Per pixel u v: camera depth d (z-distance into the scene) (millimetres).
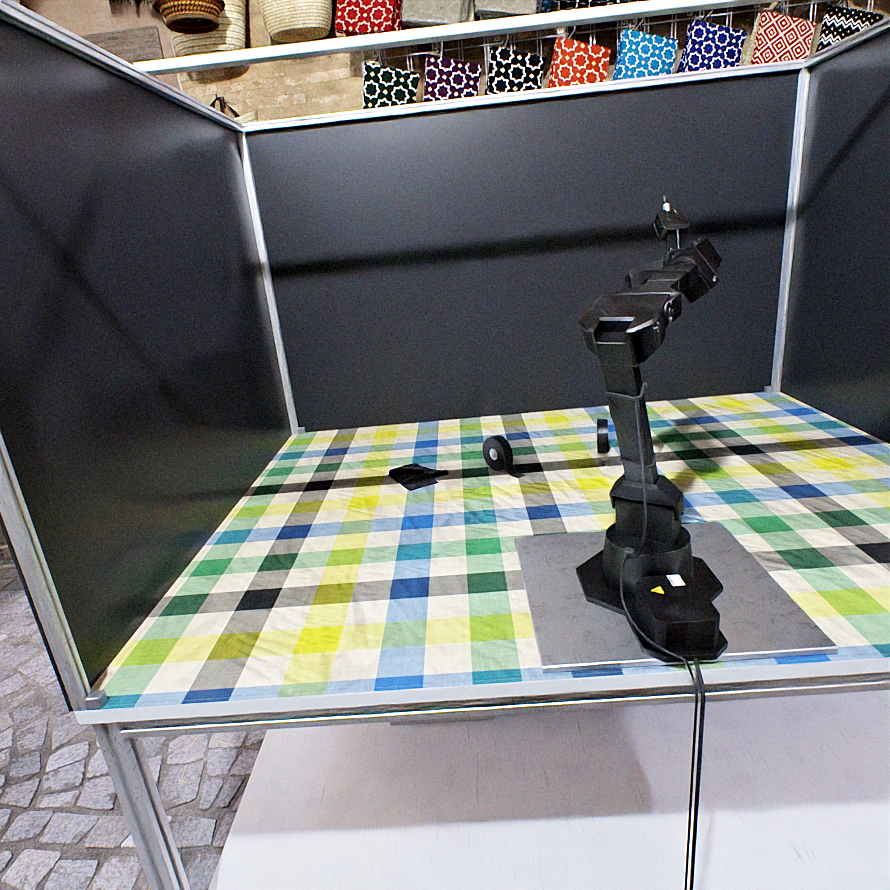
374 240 1828
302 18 2407
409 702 832
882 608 887
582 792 1289
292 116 2725
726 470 1404
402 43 1161
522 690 821
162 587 1114
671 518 911
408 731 1496
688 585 870
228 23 2441
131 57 2807
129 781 903
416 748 1443
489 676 832
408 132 1729
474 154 1745
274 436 1834
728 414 1781
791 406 1794
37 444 821
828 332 1660
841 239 1572
